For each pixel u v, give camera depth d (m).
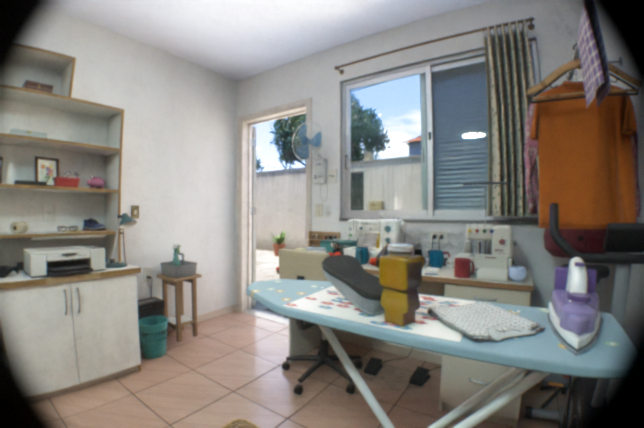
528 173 1.258
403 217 2.328
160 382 1.826
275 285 0.979
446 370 1.549
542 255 1.778
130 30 2.271
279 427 1.462
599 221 1.043
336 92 2.643
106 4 1.906
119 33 2.296
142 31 2.304
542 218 1.152
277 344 2.490
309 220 2.780
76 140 2.074
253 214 3.459
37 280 1.444
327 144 2.691
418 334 0.578
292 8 2.118
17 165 1.752
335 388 1.838
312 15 2.205
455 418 0.701
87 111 2.060
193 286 2.601
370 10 2.133
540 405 1.515
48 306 1.497
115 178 2.133
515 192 1.844
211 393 1.745
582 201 1.071
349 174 2.607
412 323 0.637
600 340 0.481
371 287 0.699
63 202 2.009
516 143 1.779
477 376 1.459
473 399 0.681
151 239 2.585
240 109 3.350
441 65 2.196
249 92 3.272
